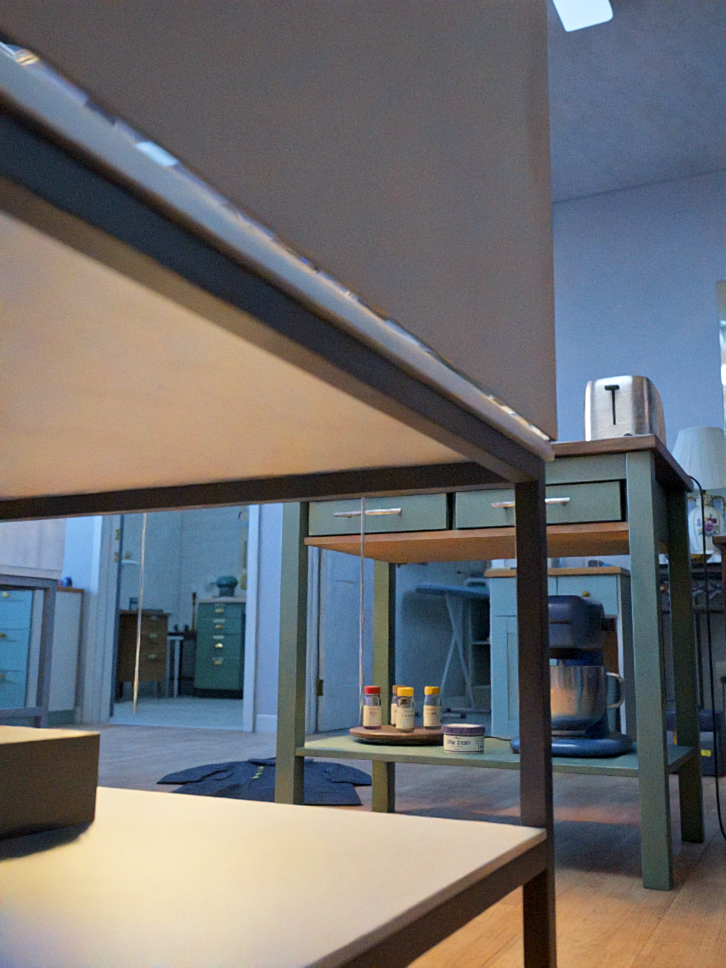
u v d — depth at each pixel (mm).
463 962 1364
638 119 4106
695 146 4320
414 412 886
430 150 919
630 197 4695
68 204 487
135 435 1145
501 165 1129
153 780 3218
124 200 527
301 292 683
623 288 4634
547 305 1276
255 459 1283
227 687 8402
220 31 598
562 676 2040
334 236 721
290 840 1071
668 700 3629
